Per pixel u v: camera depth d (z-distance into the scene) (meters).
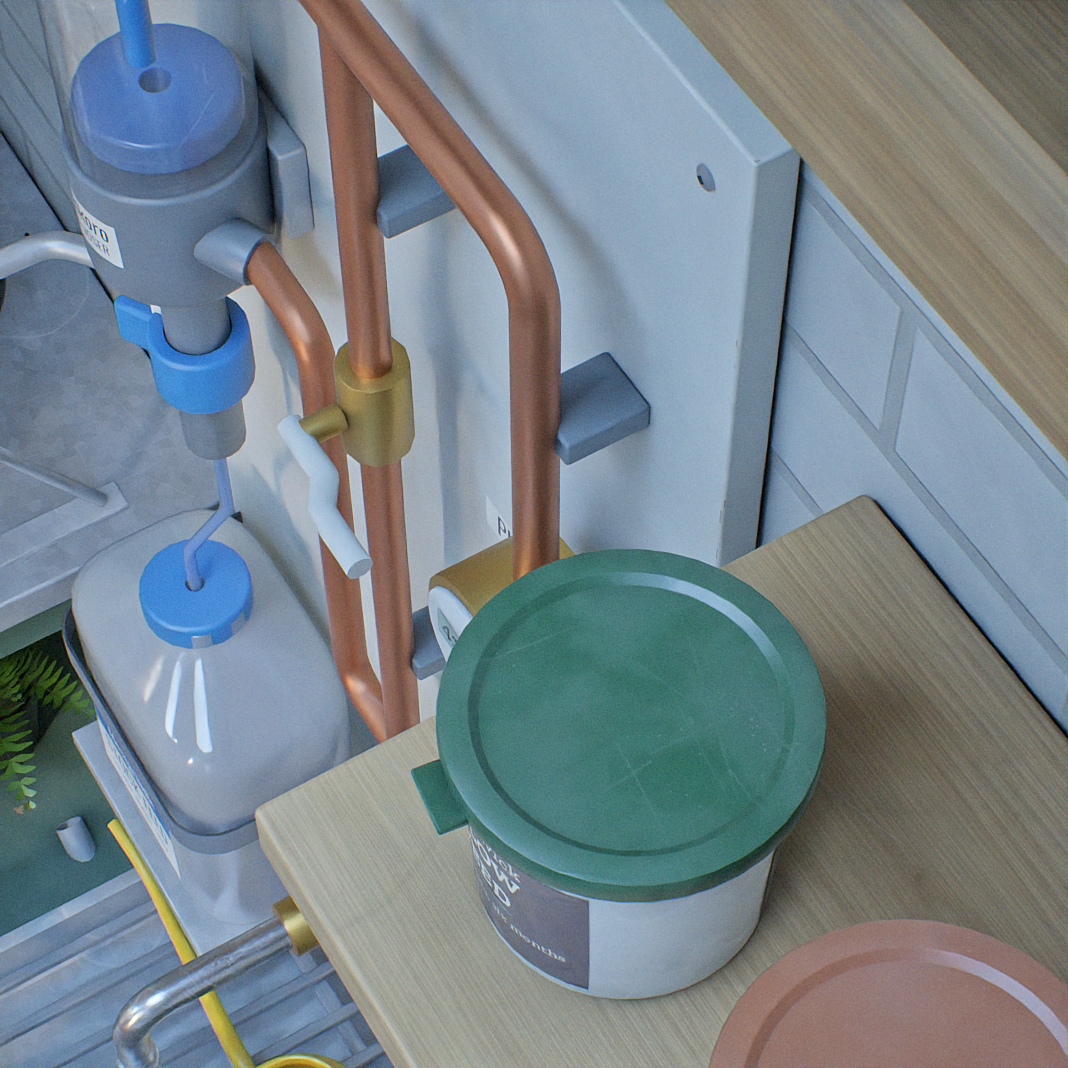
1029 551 0.853
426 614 1.402
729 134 0.862
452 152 0.966
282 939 1.551
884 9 0.201
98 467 1.894
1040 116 0.193
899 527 0.932
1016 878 0.850
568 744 0.768
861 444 0.930
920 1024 0.719
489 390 1.201
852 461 0.943
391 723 1.437
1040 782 0.869
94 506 1.871
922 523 0.914
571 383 1.035
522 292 0.953
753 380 0.953
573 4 0.926
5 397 1.930
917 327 0.853
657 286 0.971
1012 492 0.845
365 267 1.123
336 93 1.038
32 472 1.799
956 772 0.872
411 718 1.433
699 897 0.768
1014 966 0.726
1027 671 0.893
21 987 2.105
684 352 0.976
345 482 1.349
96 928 2.110
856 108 0.207
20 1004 2.097
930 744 0.878
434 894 0.849
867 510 0.929
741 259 0.895
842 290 0.890
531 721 0.772
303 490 1.610
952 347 0.838
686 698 0.776
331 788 0.871
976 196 0.197
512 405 1.009
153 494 1.881
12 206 2.030
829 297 0.901
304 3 1.018
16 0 1.826
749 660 0.783
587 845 0.749
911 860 0.854
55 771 2.385
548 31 0.956
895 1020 0.720
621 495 1.106
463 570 1.124
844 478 0.955
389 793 0.869
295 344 1.262
